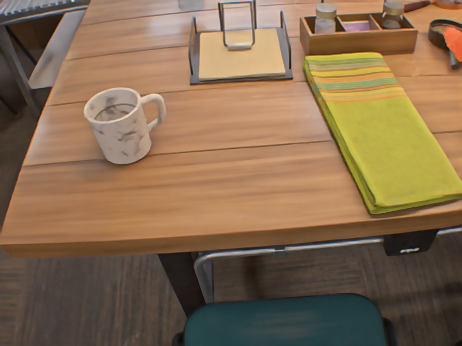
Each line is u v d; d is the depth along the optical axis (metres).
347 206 0.593
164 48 0.904
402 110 0.697
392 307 1.393
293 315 0.766
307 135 0.693
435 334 1.302
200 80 0.799
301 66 0.820
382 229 0.594
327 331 0.734
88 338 1.395
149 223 0.599
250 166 0.657
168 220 0.601
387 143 0.651
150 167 0.671
